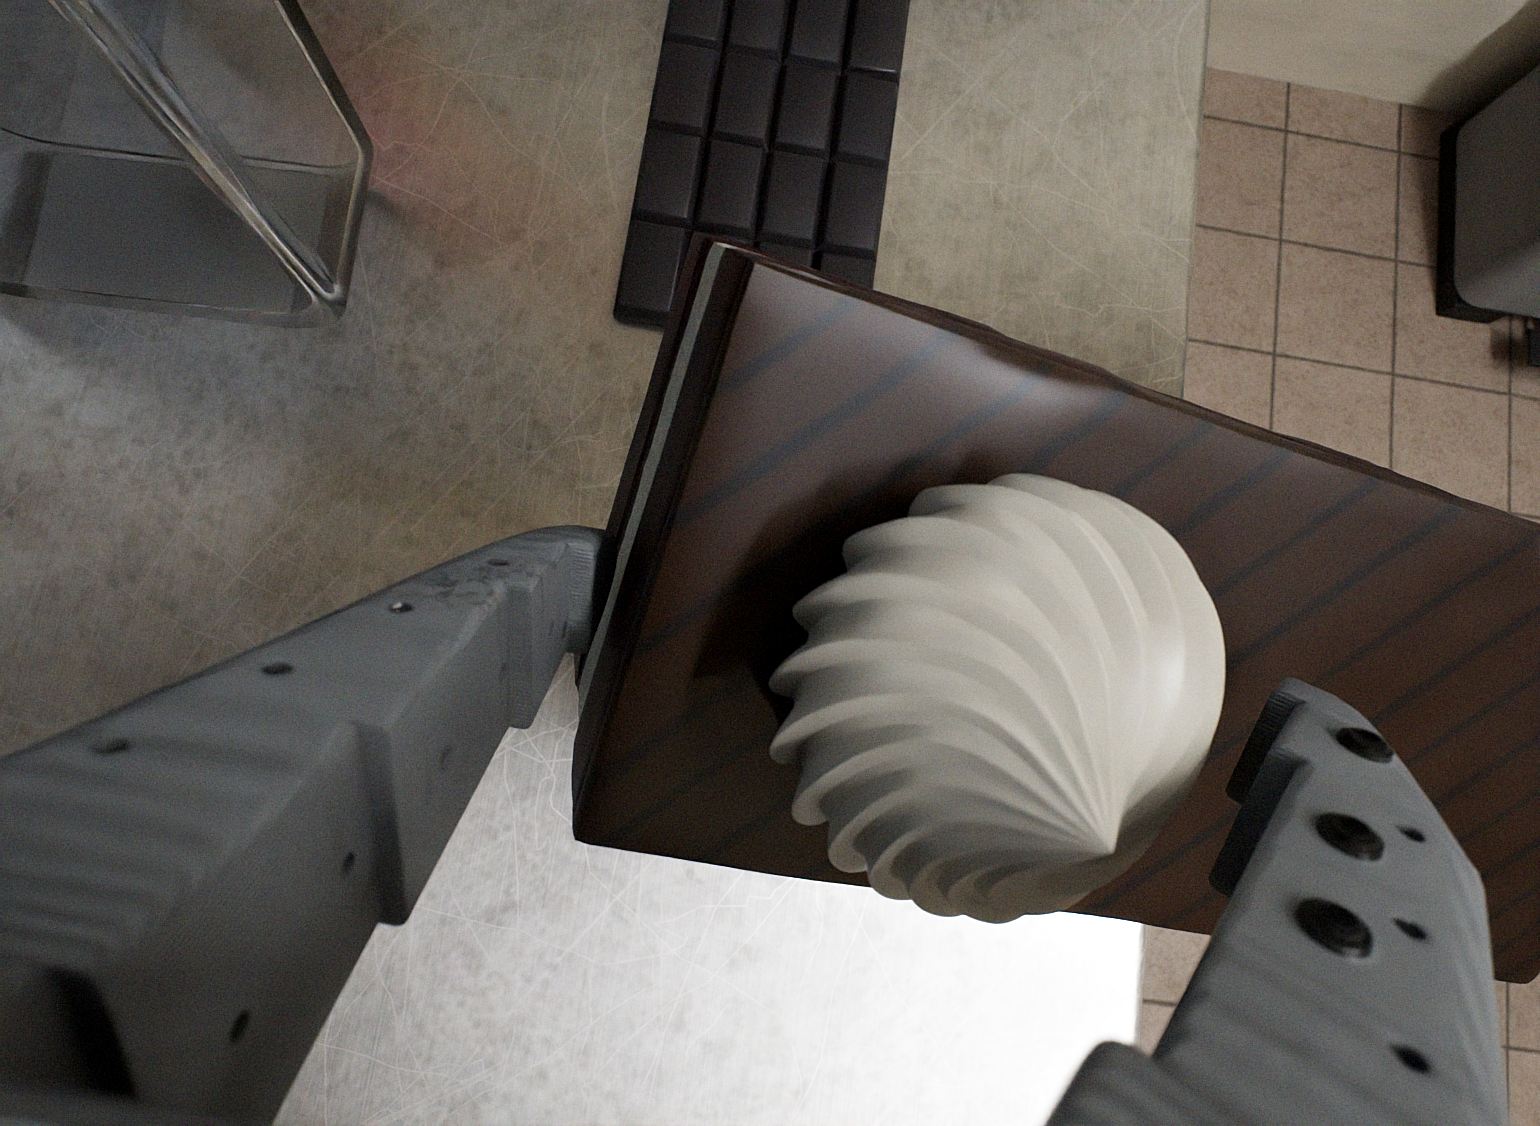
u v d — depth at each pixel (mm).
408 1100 204
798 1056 212
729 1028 211
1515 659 96
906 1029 215
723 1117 208
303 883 51
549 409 231
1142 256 252
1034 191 252
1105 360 246
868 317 70
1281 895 52
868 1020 214
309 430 225
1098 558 63
